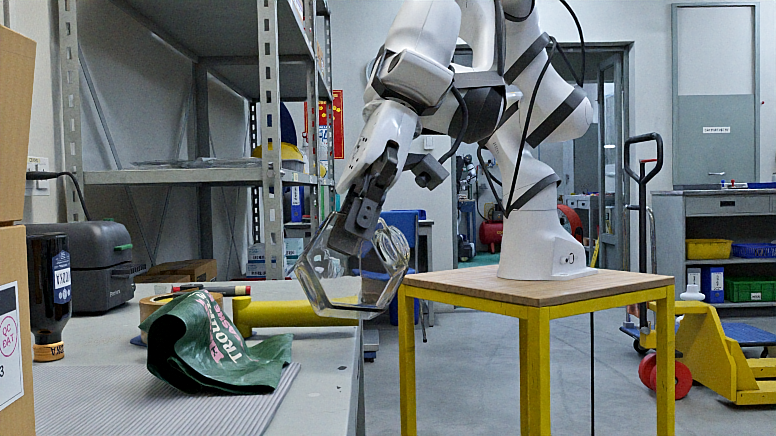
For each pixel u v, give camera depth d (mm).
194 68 2485
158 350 653
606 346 4058
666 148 5290
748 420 2744
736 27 5262
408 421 1471
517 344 4164
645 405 2963
